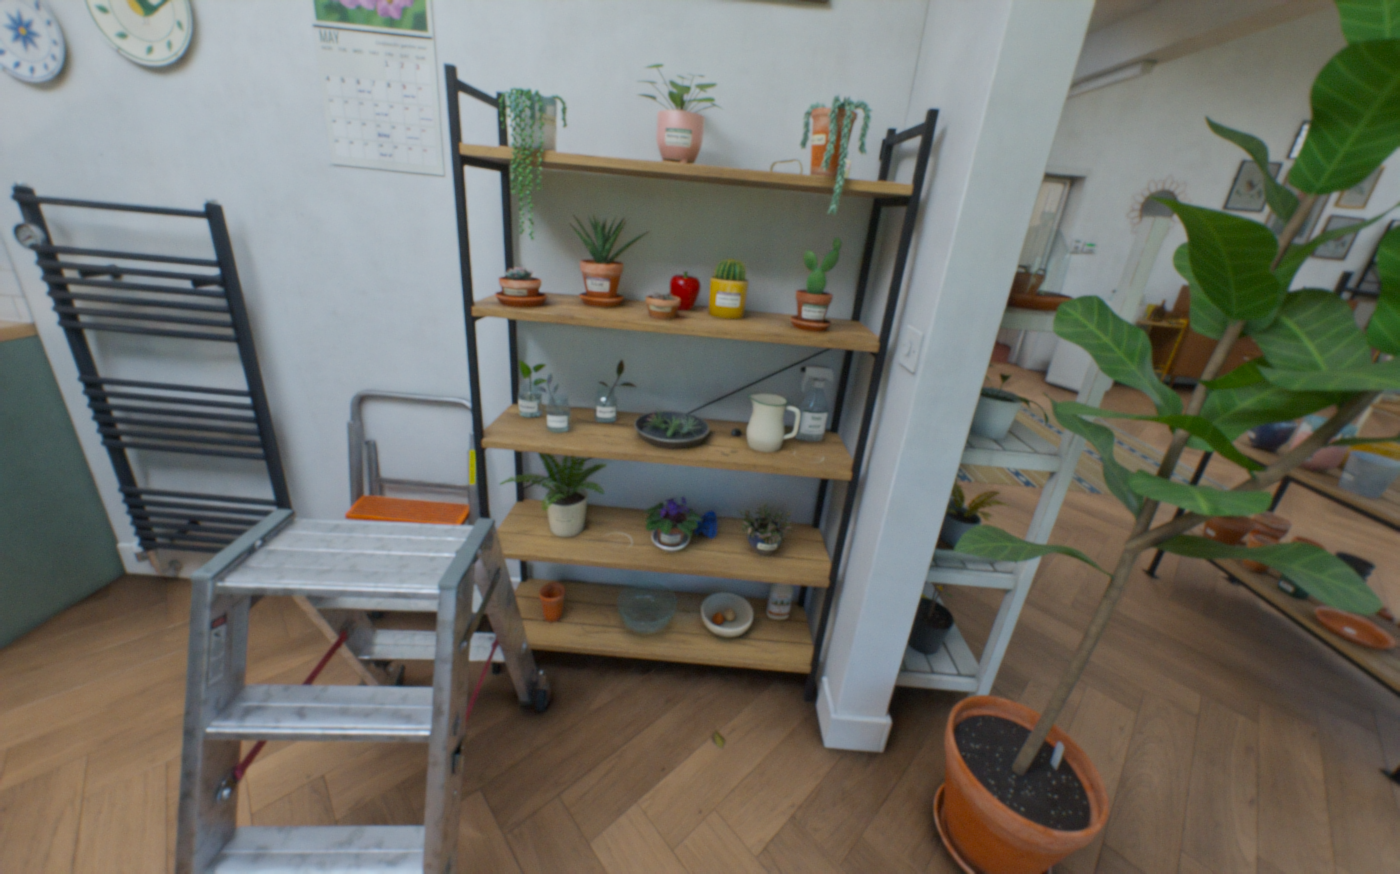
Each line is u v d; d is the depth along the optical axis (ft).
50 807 3.872
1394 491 5.790
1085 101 16.476
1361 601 2.489
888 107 4.235
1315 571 2.658
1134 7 9.288
